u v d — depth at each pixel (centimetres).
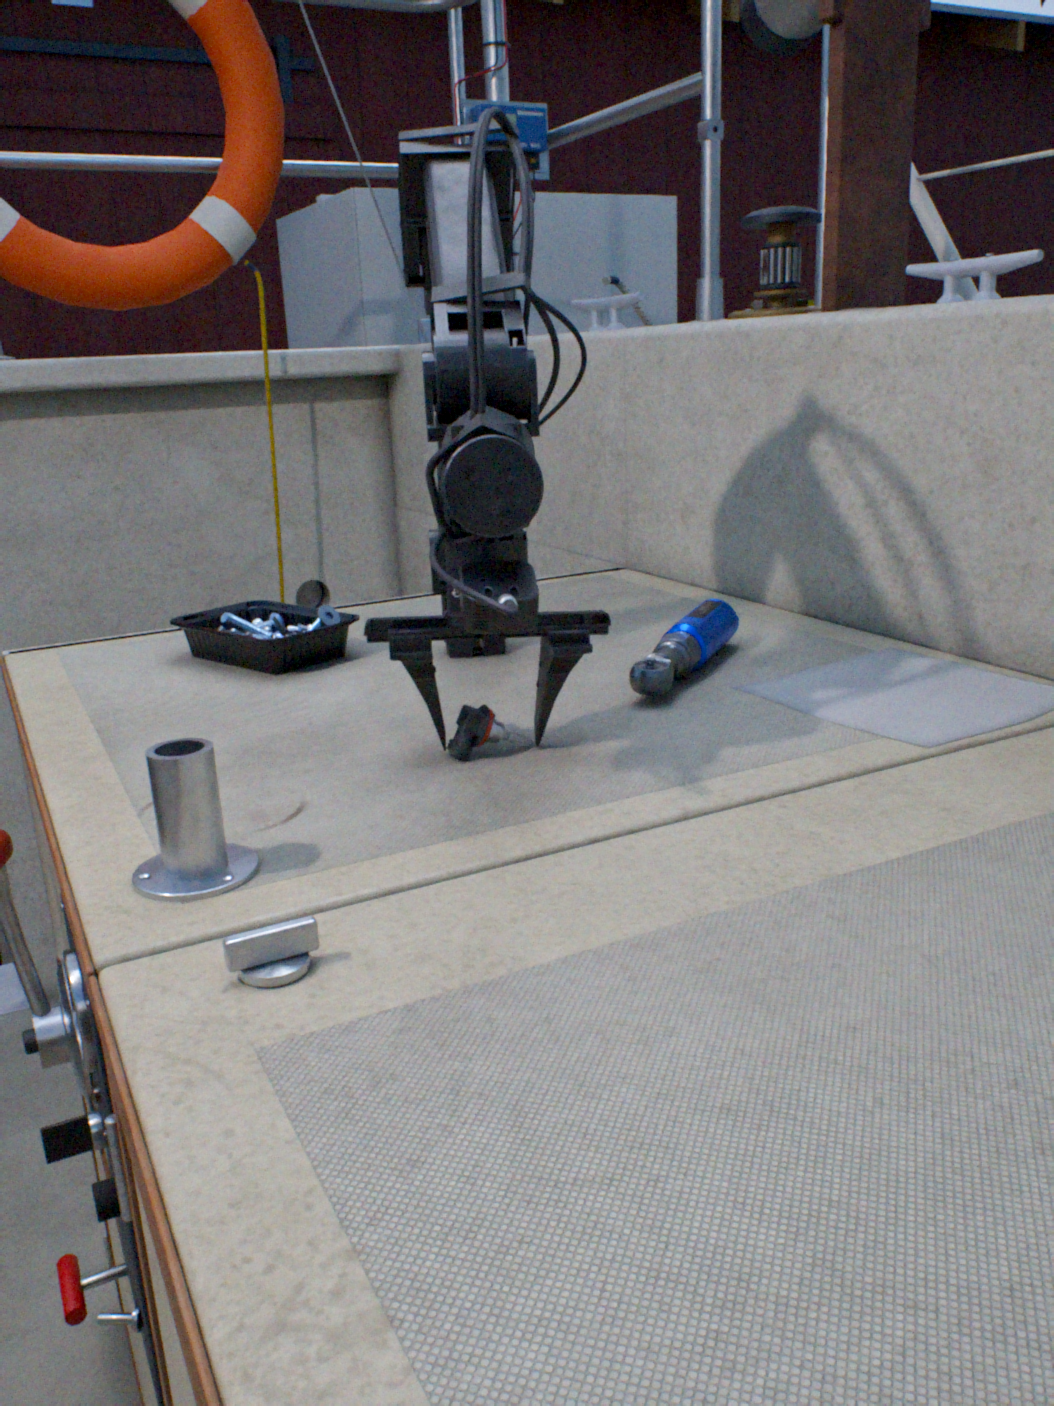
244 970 52.8
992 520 96.6
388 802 73.7
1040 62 553.6
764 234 507.3
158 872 64.0
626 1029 47.9
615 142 465.0
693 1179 39.1
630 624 118.8
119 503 202.1
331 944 56.1
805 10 124.2
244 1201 39.0
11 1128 180.6
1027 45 547.5
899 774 74.7
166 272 182.5
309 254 291.8
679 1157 40.2
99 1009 52.1
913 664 99.5
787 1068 44.9
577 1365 32.1
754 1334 32.9
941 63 527.6
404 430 213.8
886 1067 44.6
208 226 184.0
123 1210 58.3
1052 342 88.6
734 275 505.5
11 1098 188.1
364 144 420.9
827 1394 30.9
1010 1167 39.0
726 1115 42.3
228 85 182.1
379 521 224.6
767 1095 43.3
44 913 213.8
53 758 85.2
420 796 74.5
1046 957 52.0
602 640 112.7
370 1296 34.8
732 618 106.1
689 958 53.3
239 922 58.8
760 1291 34.3
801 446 116.3
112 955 56.1
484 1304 34.3
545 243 284.3
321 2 193.9
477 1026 48.6
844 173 115.2
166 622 210.8
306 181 410.0
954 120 538.9
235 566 214.0
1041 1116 41.5
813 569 117.8
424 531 212.9
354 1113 43.3
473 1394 31.4
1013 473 93.9
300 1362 32.6
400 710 93.0
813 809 69.7
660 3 459.2
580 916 57.8
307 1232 37.5
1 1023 210.1
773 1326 33.1
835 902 58.0
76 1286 73.7
